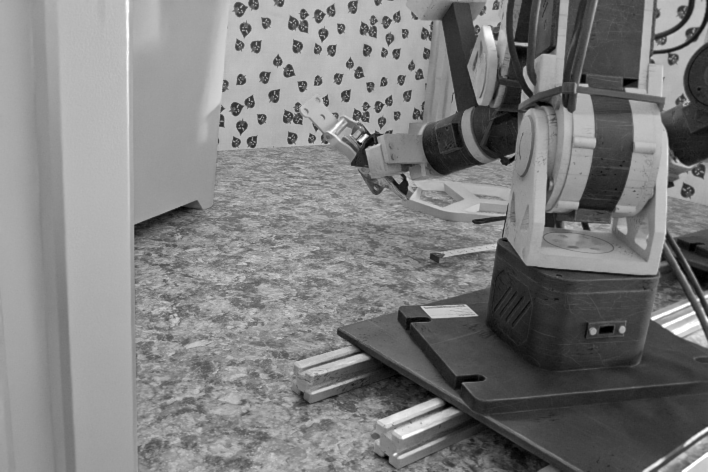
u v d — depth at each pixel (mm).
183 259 641
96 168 126
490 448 387
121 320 137
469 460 374
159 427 380
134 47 619
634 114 389
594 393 386
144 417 389
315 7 1202
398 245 735
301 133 1257
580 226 872
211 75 756
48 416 143
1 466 129
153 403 403
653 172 389
